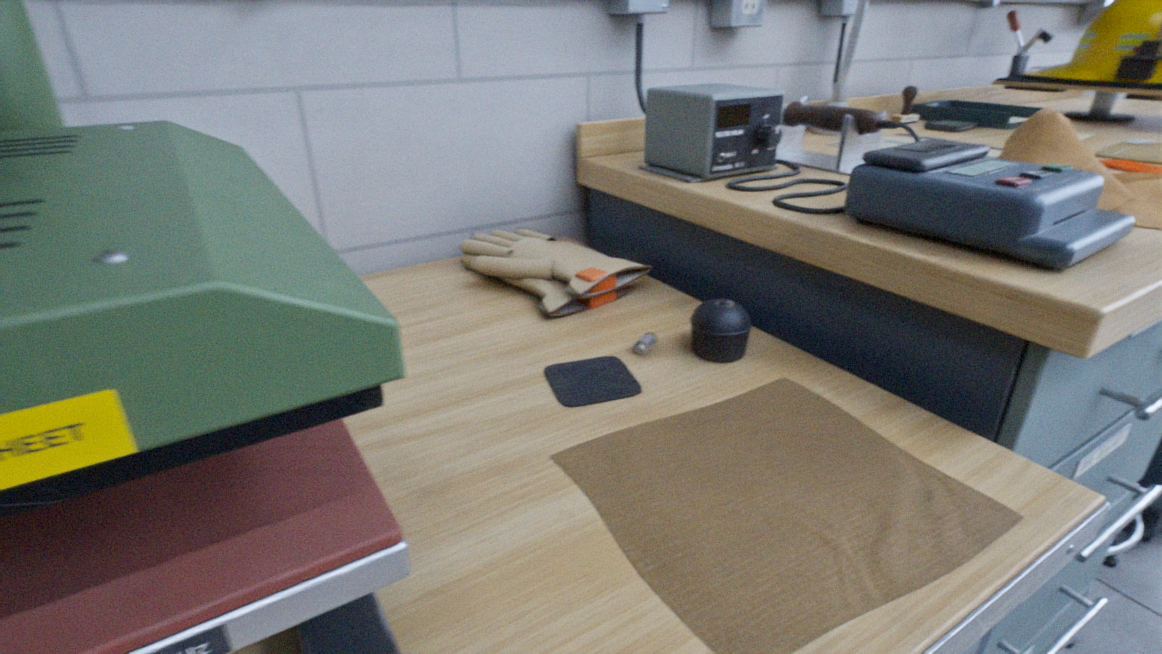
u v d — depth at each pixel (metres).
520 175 0.937
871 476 0.462
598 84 0.952
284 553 0.232
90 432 0.166
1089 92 1.811
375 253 0.862
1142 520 1.450
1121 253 0.545
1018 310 0.482
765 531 0.412
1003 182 0.526
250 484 0.267
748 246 0.720
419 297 0.776
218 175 0.328
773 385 0.580
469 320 0.714
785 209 0.681
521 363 0.622
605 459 0.482
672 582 0.375
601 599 0.365
